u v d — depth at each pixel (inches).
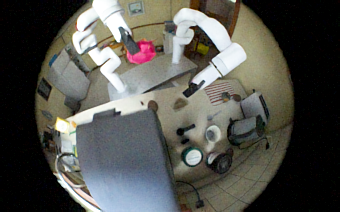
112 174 2.94
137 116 4.35
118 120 4.28
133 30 60.58
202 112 17.99
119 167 3.19
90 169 2.80
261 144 8.87
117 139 3.84
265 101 10.36
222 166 8.98
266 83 9.45
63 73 26.10
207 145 14.96
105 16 2.95
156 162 3.38
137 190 2.62
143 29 63.05
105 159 3.31
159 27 64.71
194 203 5.18
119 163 3.29
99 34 45.44
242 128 11.17
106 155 3.42
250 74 15.49
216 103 18.65
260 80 11.77
